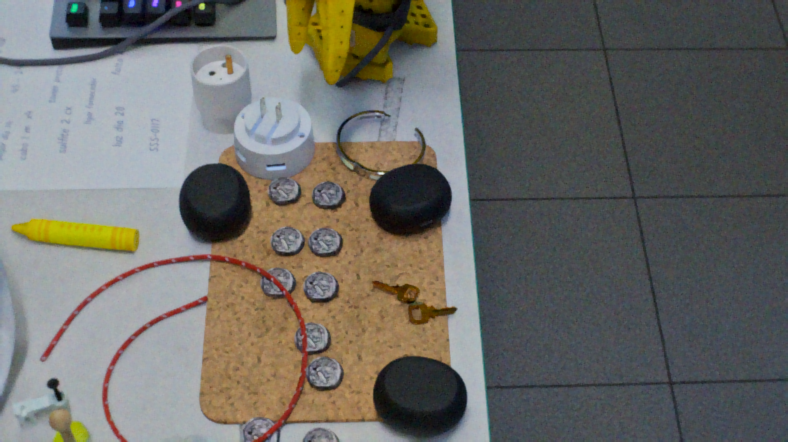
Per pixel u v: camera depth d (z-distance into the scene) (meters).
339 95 0.931
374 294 0.807
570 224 1.852
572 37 2.120
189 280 0.818
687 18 2.158
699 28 2.141
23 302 0.804
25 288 0.811
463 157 0.893
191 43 0.965
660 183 1.908
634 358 1.700
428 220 0.827
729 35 2.131
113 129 0.904
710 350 1.710
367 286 0.811
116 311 0.801
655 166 1.930
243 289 0.808
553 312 1.748
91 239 0.823
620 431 1.626
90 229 0.824
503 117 1.993
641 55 2.094
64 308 0.802
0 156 0.886
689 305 1.759
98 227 0.825
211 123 0.897
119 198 0.863
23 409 0.739
